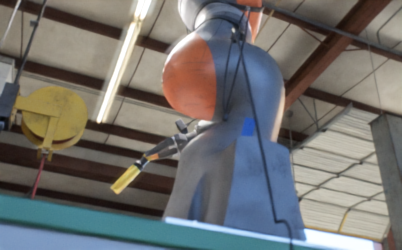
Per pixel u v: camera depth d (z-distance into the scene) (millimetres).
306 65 5982
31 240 432
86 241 452
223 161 633
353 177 7768
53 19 5398
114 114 7331
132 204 9180
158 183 8125
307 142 6654
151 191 8498
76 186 8526
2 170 8050
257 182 588
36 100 2742
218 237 502
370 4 4950
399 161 4986
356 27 5072
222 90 769
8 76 2772
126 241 470
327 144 6758
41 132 2666
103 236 458
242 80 766
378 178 7723
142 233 470
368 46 5576
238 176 581
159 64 6285
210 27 899
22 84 6715
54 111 2752
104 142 8017
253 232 551
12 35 5860
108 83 6668
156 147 1330
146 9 5125
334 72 6336
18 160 7420
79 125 2792
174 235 483
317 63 5595
